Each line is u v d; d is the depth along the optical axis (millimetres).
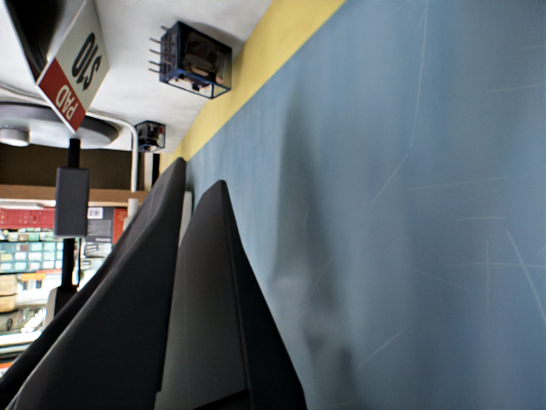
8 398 83
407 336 68
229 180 194
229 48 184
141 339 58
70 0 145
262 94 150
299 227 112
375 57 80
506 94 52
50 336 87
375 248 77
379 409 74
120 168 1229
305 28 114
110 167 1213
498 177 52
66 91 158
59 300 284
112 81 228
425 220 65
